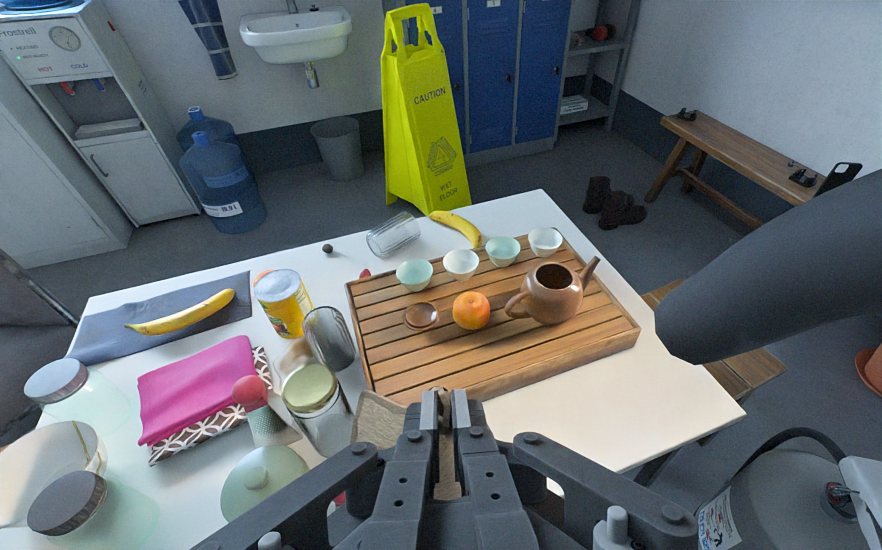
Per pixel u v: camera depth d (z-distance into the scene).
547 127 2.529
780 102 1.789
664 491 1.217
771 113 1.835
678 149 1.994
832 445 0.641
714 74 2.041
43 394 0.534
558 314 0.635
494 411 0.627
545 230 0.810
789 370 1.493
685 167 2.135
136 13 1.885
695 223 2.105
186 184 2.140
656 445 0.584
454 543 0.100
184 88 2.127
